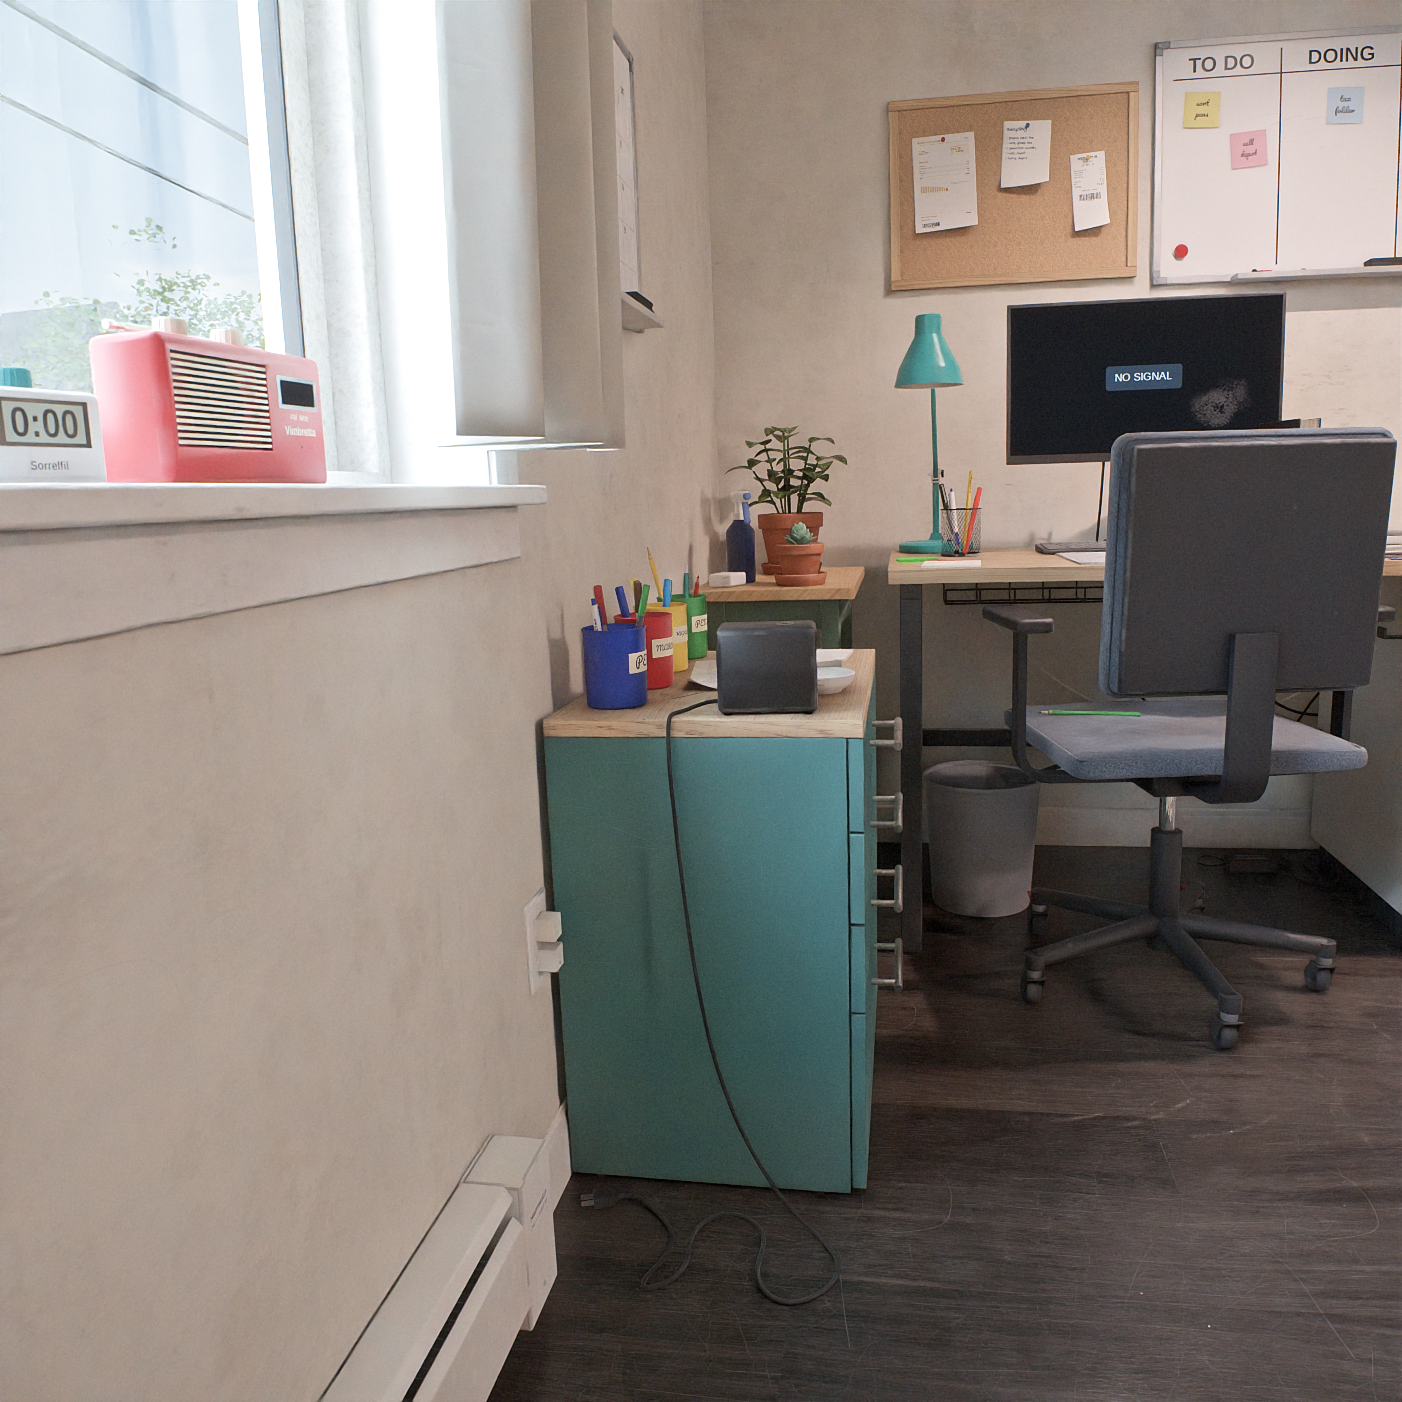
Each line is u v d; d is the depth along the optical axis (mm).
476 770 1165
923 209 2503
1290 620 1569
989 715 2693
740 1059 1372
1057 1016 1833
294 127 1103
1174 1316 1149
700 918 1348
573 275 1019
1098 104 2397
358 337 1171
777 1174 1391
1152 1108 1546
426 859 1041
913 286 2533
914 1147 1481
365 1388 840
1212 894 2343
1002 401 2558
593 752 1334
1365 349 2397
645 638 1403
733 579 2190
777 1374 1099
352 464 1198
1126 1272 1220
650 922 1361
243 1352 737
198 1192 693
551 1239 1185
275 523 768
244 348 773
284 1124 794
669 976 1369
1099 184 2426
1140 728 1781
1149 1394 1048
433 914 1055
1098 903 2022
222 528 707
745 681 1306
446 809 1088
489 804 1201
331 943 865
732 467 2700
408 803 1004
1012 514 2600
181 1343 672
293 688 813
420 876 1027
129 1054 633
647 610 1632
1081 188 2434
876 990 1862
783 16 2493
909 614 1986
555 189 1003
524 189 883
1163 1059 1678
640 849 1346
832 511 2675
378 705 947
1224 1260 1230
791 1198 1383
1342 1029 1739
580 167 1006
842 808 1290
